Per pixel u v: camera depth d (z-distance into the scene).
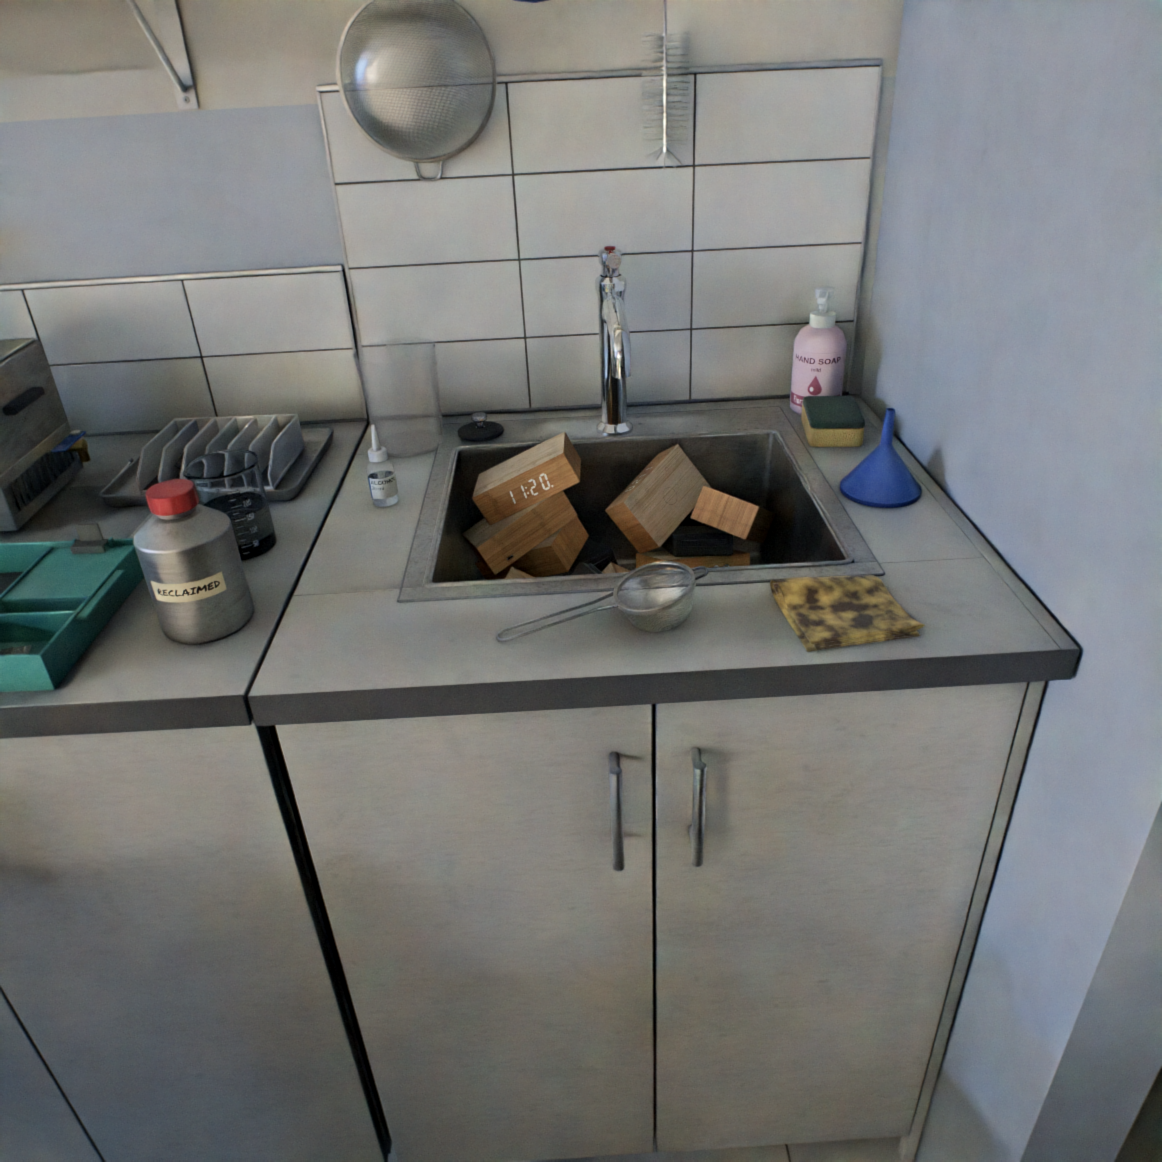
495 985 0.982
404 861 0.881
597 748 0.818
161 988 0.965
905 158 1.066
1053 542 0.786
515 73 1.062
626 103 1.075
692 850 0.841
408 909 0.916
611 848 0.883
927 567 0.864
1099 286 0.696
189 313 1.179
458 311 1.191
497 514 1.073
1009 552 0.867
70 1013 0.981
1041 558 0.808
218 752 0.804
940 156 0.969
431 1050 1.038
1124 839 0.703
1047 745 0.815
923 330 1.043
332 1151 1.139
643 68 1.065
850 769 0.843
